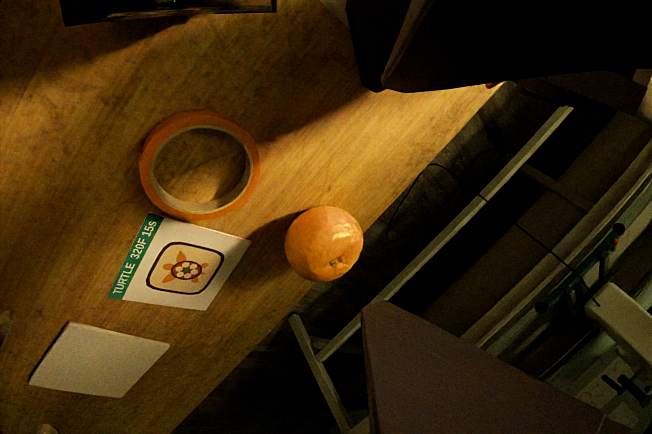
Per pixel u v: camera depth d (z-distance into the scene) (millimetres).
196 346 345
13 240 199
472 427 62
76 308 252
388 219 1771
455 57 65
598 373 2834
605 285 1132
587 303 1152
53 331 254
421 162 328
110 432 375
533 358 1948
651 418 2310
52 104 168
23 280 217
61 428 332
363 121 268
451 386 74
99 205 214
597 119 2172
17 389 271
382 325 98
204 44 186
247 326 363
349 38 222
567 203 1655
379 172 310
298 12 198
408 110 282
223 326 345
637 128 1531
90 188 205
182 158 222
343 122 260
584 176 1638
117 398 341
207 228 264
